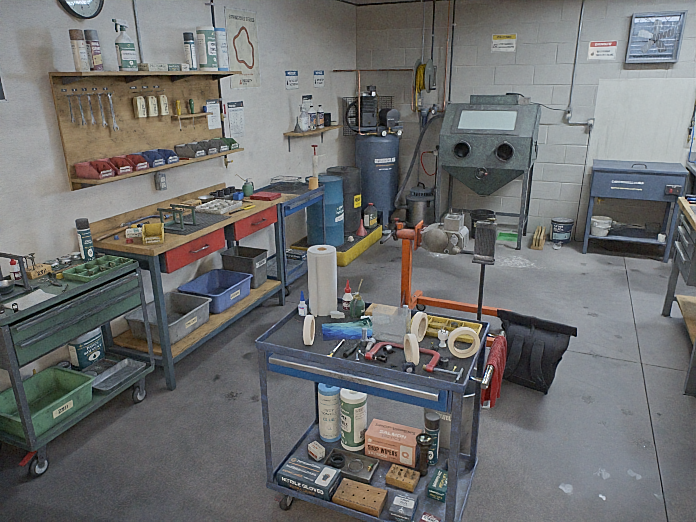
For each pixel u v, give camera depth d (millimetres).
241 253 4272
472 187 5759
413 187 6277
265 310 4241
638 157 5468
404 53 6082
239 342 3741
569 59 5442
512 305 4274
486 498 2353
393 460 2384
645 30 5266
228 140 4031
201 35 3561
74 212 3027
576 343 3670
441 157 5611
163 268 2995
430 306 4275
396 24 6016
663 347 3605
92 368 3051
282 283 4252
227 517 2270
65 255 2915
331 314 2242
